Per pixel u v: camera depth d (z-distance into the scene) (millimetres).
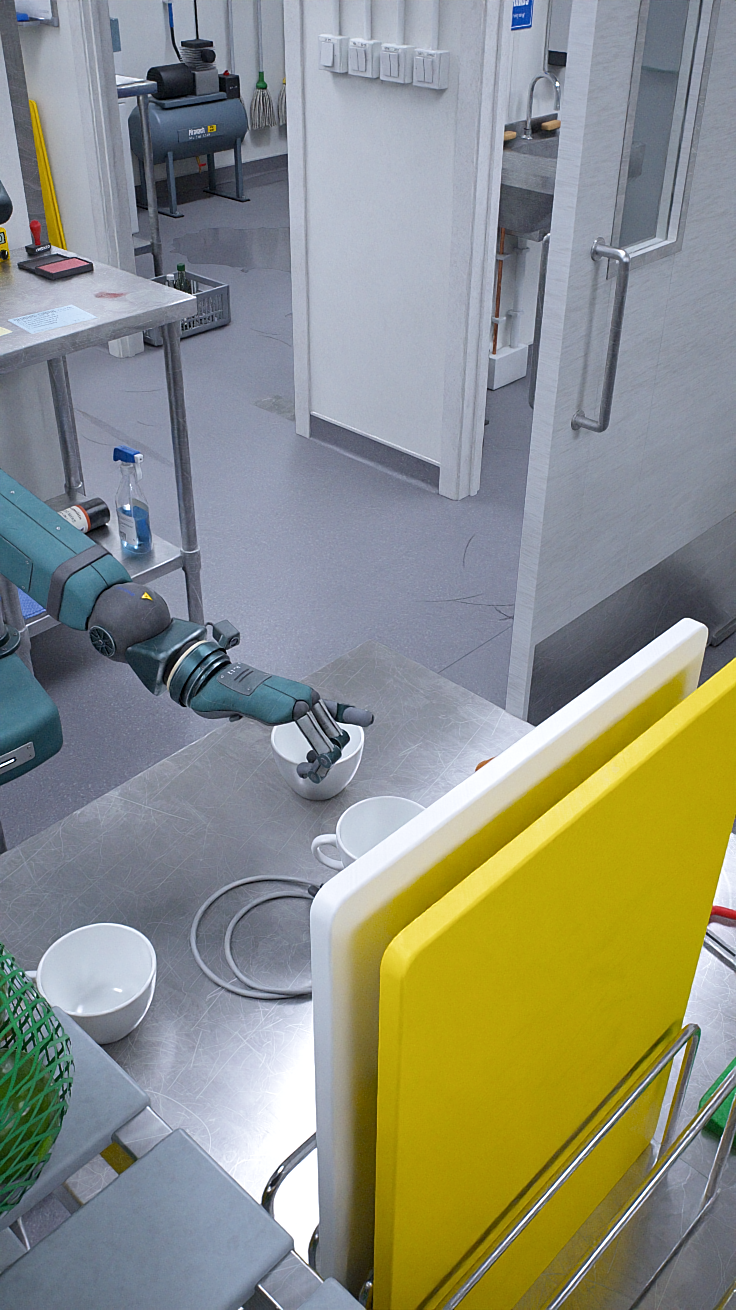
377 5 3136
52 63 4210
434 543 3467
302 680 1378
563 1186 752
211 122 6322
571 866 538
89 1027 917
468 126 3080
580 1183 780
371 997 533
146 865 1129
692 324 2266
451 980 491
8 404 2997
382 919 510
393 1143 521
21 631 2566
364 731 1300
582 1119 721
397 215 3388
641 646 2709
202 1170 465
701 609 2886
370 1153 604
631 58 1785
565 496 2176
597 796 531
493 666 2956
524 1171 677
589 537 2310
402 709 1333
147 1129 484
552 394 2017
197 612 2958
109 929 984
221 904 1089
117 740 2705
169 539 3476
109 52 4106
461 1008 511
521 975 547
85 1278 430
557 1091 661
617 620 2557
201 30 6500
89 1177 867
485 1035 545
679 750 581
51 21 4086
